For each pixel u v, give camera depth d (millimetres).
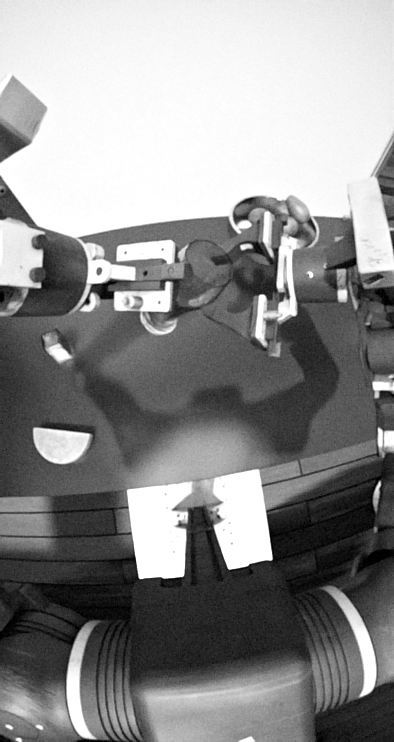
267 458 527
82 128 420
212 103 412
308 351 603
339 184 637
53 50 247
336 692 92
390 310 226
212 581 258
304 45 278
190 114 434
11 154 80
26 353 601
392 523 188
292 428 546
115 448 532
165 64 320
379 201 141
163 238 715
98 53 276
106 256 695
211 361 593
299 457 526
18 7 156
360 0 169
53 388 572
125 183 588
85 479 511
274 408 560
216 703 80
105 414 555
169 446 535
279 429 545
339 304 648
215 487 820
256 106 421
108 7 199
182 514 785
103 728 85
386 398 247
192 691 83
